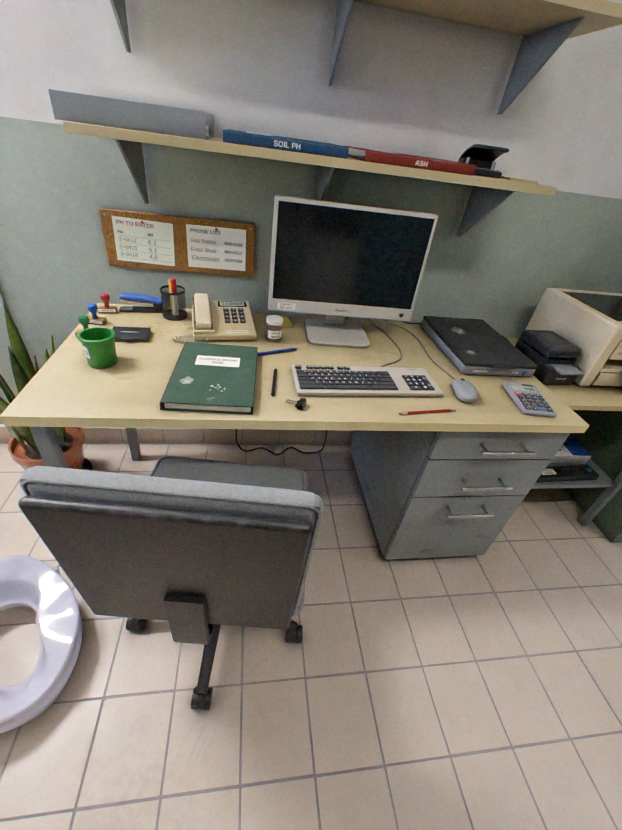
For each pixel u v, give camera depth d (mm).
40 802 849
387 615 1276
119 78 1021
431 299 1526
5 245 1230
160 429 1755
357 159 1012
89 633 1130
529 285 1540
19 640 1095
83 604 1193
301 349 1207
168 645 1129
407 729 1033
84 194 1171
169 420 862
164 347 1116
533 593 1405
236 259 1321
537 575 1469
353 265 1171
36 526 519
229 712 1018
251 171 1187
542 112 1183
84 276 1317
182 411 884
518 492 1237
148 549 552
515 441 1082
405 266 1188
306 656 1148
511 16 927
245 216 1262
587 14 852
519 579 1445
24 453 1409
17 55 972
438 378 1157
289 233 1105
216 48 1008
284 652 1150
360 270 1182
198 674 1079
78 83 1018
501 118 1180
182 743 957
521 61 1061
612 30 1083
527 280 1526
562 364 1275
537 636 1278
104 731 958
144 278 1345
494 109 1164
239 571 590
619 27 1080
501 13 918
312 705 1051
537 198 1338
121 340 1110
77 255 1274
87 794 867
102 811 849
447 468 1119
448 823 897
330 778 936
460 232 1345
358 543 1491
